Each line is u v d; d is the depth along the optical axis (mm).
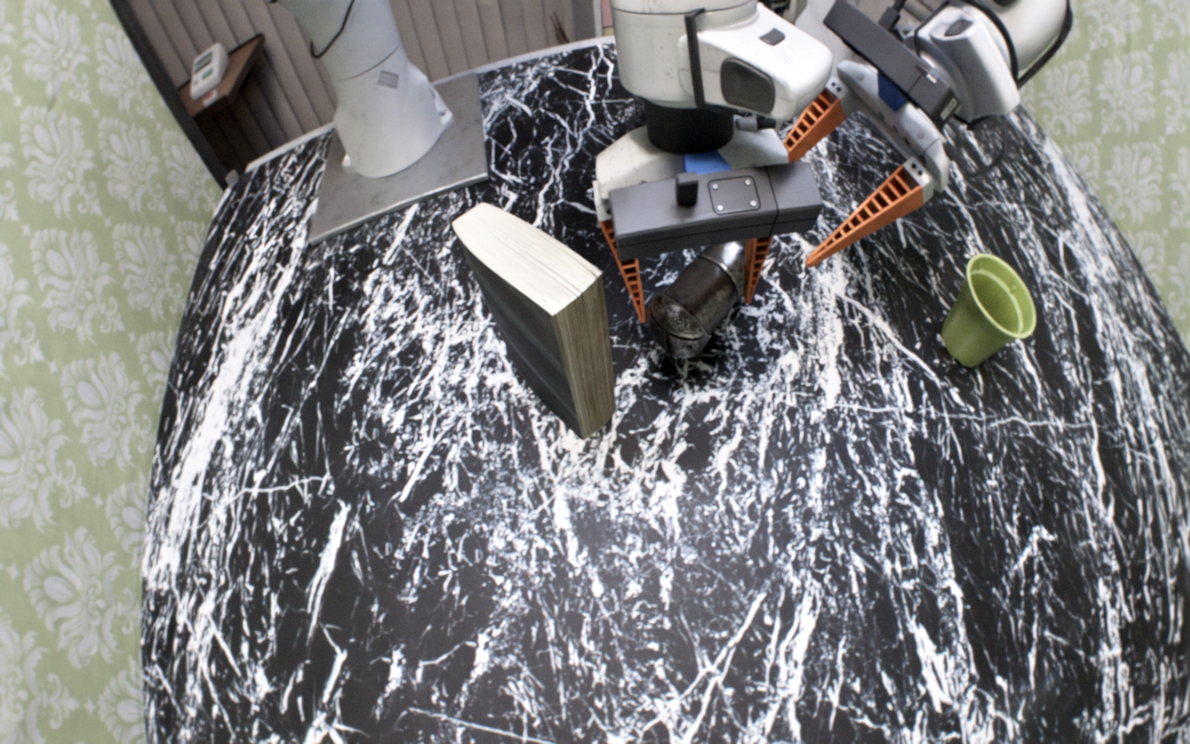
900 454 402
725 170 251
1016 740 275
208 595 357
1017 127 654
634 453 415
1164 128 382
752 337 461
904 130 307
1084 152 578
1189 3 234
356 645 346
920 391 428
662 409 432
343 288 515
